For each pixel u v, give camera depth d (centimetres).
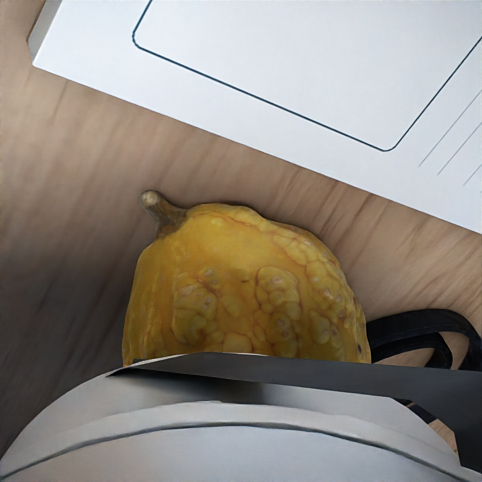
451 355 25.7
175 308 15.3
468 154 19.1
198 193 18.8
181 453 5.6
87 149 17.0
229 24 14.7
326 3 15.0
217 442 5.7
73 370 22.0
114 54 14.5
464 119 18.3
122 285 20.2
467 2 16.0
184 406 6.3
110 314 20.8
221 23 14.7
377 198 20.8
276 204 19.9
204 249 16.4
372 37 15.9
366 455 5.8
